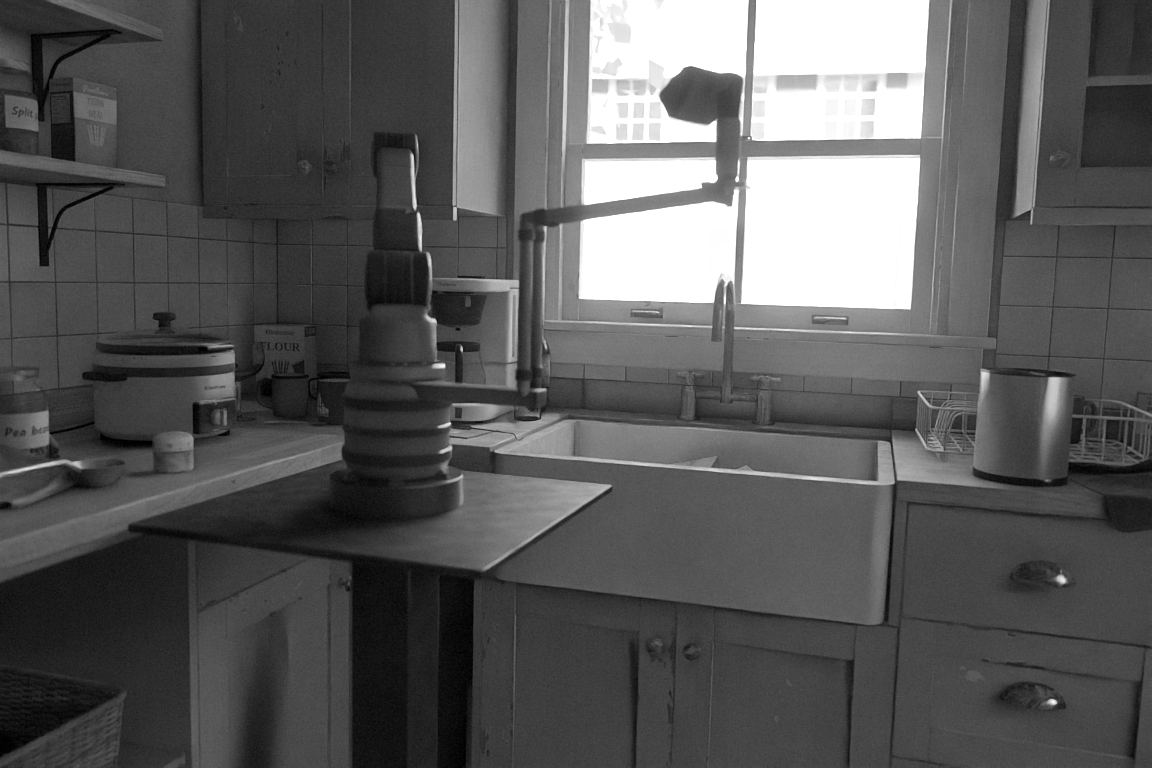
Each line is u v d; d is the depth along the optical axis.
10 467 1.459
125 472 1.562
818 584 1.718
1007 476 1.649
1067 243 2.124
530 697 1.940
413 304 1.433
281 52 2.295
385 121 2.232
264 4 2.296
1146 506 1.552
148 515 1.389
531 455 1.858
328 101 2.262
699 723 1.833
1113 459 1.805
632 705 1.878
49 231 1.962
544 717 1.935
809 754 1.784
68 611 1.584
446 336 2.334
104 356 1.776
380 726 1.486
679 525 1.782
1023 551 1.635
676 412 2.424
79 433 1.917
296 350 2.539
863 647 1.729
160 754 1.532
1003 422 1.648
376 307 1.421
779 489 1.720
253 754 1.710
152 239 2.242
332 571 1.918
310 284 2.692
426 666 1.516
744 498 1.741
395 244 1.467
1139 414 1.998
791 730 1.790
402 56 2.205
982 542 1.653
